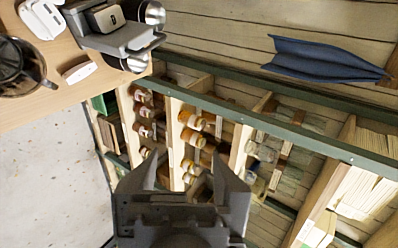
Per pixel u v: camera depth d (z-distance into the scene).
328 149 0.658
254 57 1.064
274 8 0.916
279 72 0.960
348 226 1.208
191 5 1.126
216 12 1.068
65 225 1.799
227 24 1.064
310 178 1.204
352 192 0.806
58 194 1.640
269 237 1.653
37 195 1.500
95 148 1.774
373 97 0.856
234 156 0.894
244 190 0.181
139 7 0.547
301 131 0.701
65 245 1.874
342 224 1.225
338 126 0.991
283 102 1.087
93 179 1.884
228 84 1.223
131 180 0.182
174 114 1.023
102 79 0.620
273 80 1.054
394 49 0.753
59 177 1.597
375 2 0.736
